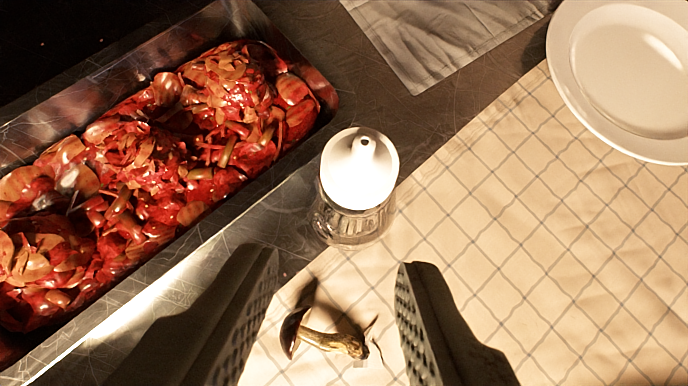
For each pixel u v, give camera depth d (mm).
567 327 253
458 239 264
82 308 215
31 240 189
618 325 256
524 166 286
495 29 323
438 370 54
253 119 254
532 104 303
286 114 264
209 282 241
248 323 67
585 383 243
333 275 249
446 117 293
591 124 276
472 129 291
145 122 231
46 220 205
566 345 249
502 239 267
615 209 282
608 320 257
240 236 251
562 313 255
